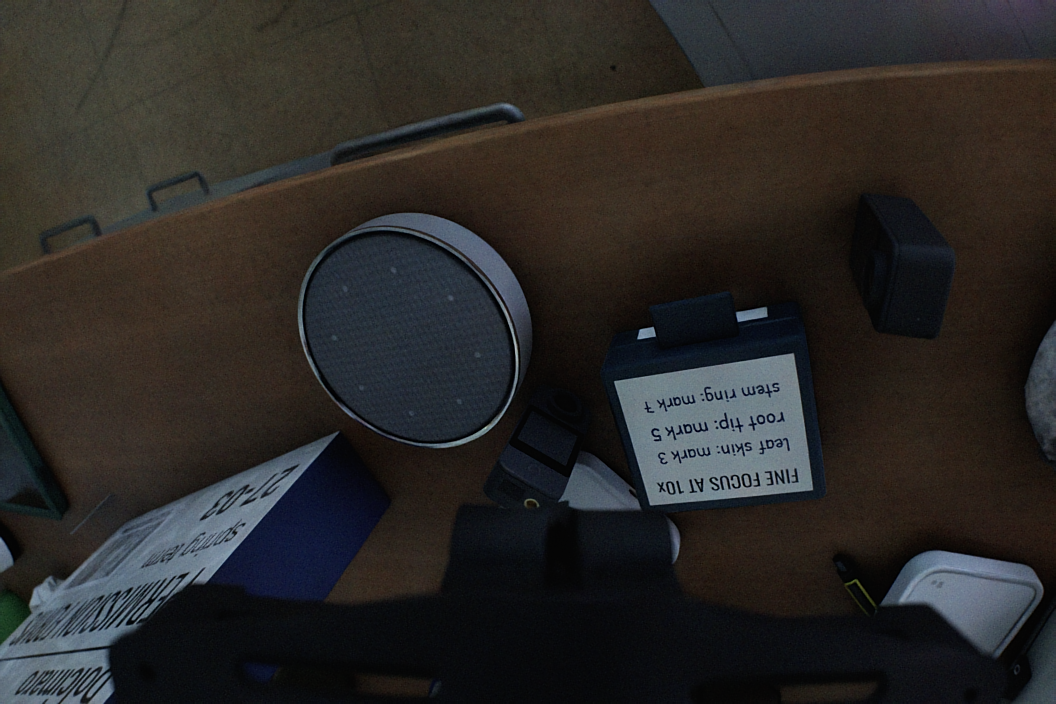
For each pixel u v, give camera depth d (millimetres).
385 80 1050
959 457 296
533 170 295
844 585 343
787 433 280
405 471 421
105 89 1223
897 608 113
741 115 254
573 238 306
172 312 416
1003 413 276
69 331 463
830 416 309
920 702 92
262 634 97
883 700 92
